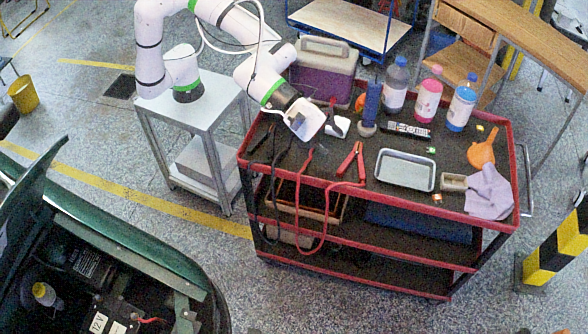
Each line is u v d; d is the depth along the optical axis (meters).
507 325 1.650
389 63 2.980
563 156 2.385
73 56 3.197
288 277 1.881
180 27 3.372
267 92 1.081
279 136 1.314
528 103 2.746
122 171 2.294
